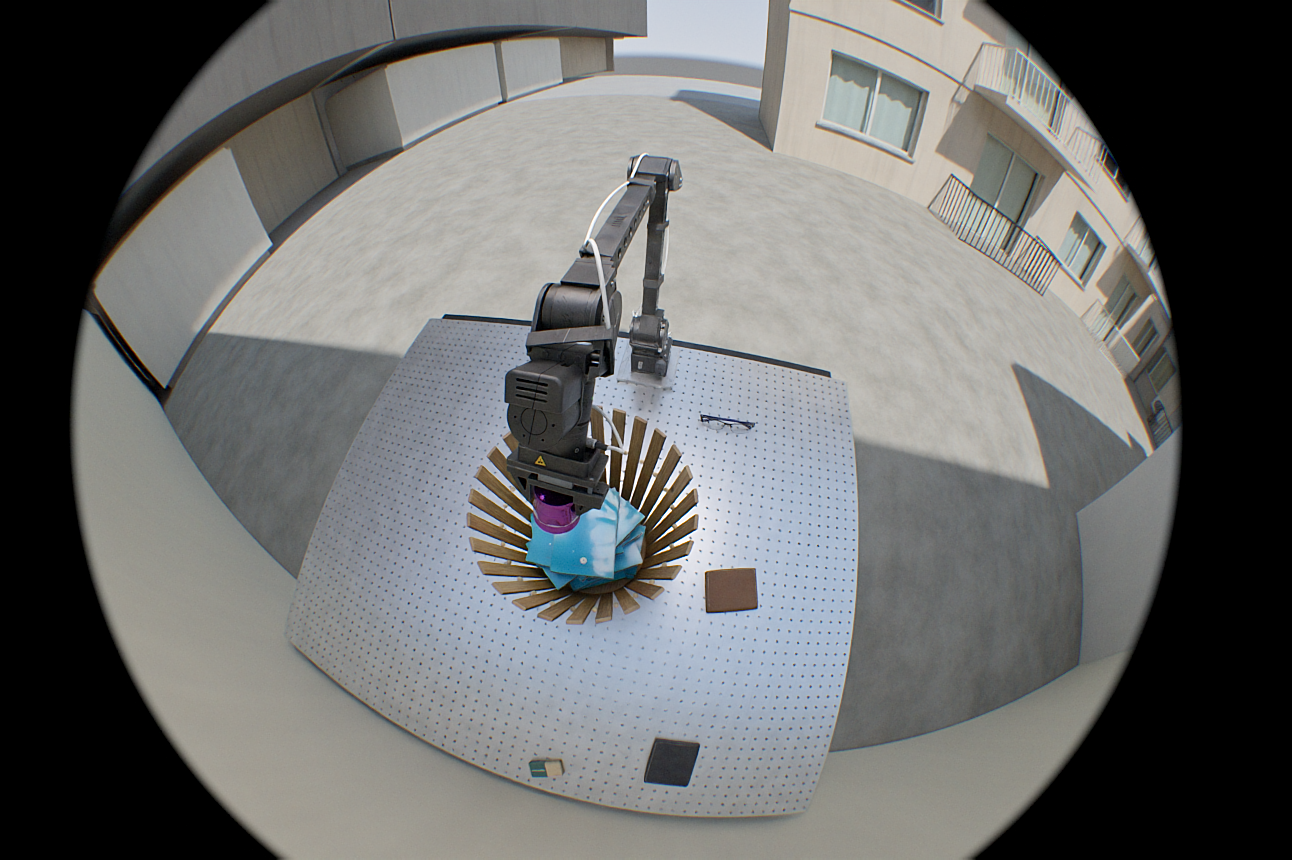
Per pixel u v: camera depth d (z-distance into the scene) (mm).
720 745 529
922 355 2051
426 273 2599
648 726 563
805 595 694
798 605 684
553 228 2837
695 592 715
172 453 1157
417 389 1015
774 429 919
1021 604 1045
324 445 1746
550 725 562
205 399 2067
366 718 504
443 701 571
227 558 764
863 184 4027
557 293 341
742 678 609
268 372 2145
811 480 840
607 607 524
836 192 3608
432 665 615
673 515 614
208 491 1350
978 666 945
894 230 3161
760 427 923
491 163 4173
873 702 1011
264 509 1495
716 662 633
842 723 987
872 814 327
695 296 2288
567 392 313
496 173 3859
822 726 522
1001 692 786
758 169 3807
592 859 274
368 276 2707
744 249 2624
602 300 319
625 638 668
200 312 2922
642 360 963
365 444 915
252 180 4022
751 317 2184
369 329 2273
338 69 3522
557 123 5520
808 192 3476
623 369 1013
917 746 707
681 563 750
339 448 1734
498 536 586
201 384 2215
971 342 2172
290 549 1384
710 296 2290
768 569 733
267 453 1713
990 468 1556
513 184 3543
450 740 519
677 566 485
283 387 2030
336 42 2216
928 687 978
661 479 644
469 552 762
